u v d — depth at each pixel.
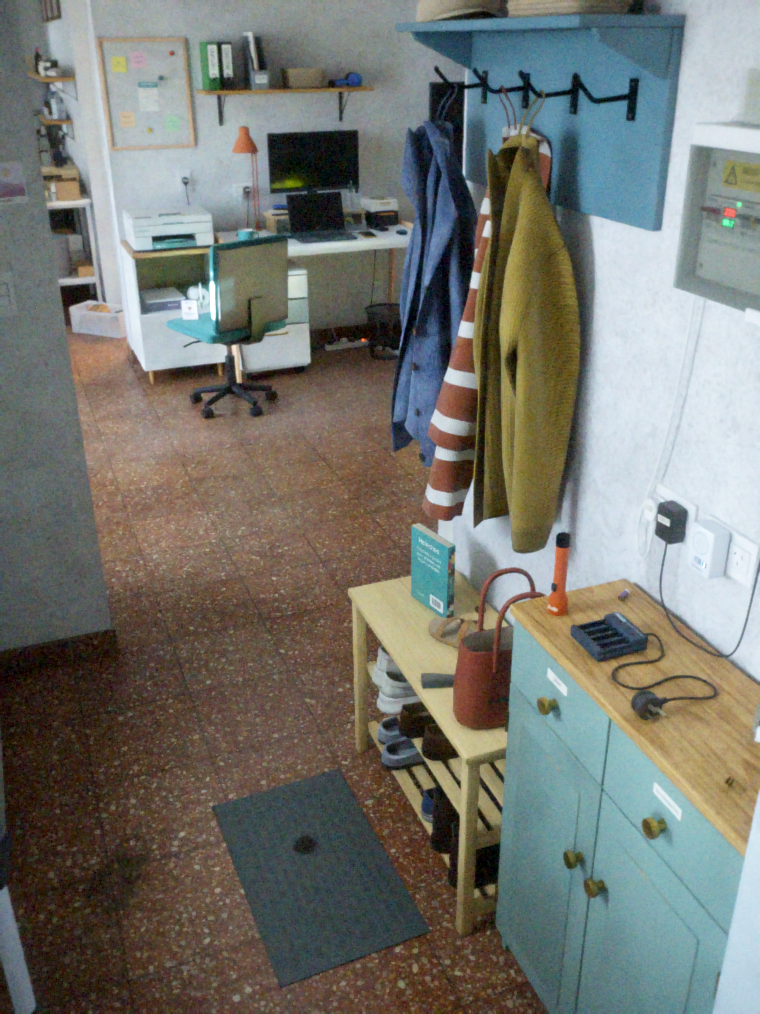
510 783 1.807
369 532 3.759
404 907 2.128
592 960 1.610
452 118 5.647
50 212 8.242
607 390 1.734
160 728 2.694
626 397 1.683
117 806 2.420
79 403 5.124
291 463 4.378
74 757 2.587
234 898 2.158
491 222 1.684
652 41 1.389
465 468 2.060
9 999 1.934
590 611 1.648
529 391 1.728
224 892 2.173
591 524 1.861
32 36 7.934
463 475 2.063
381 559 3.563
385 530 3.773
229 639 3.093
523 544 1.881
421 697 2.017
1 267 2.461
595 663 1.510
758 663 1.473
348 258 5.971
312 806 2.410
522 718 1.711
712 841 1.236
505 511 1.943
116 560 3.569
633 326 1.630
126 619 3.204
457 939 2.056
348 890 2.171
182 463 4.386
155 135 5.273
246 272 4.539
